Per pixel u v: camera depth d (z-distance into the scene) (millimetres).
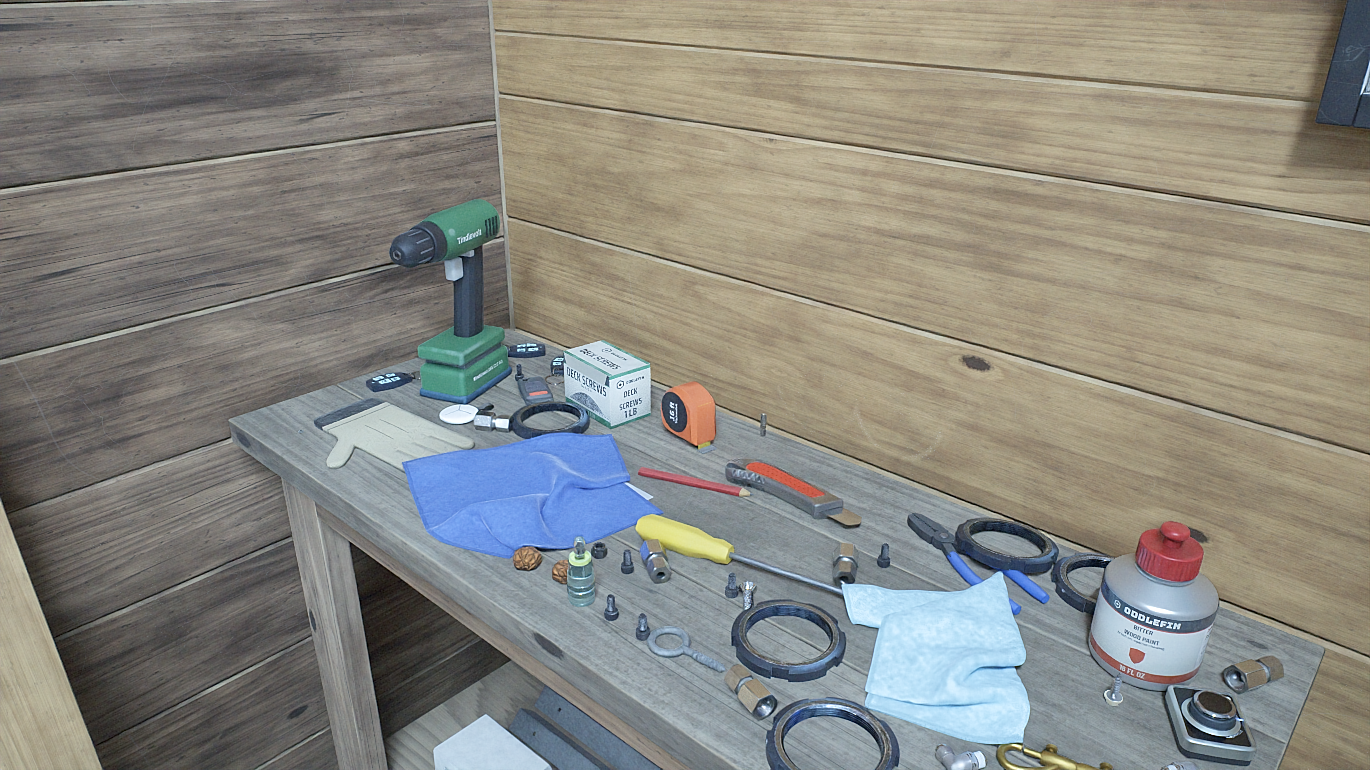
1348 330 774
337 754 1421
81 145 1034
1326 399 800
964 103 938
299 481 1105
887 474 1147
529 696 1586
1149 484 929
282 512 1355
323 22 1198
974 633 803
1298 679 782
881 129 1009
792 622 847
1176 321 864
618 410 1191
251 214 1199
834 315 1127
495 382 1308
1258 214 793
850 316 1111
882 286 1068
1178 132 815
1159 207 844
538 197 1434
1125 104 838
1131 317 891
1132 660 763
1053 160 896
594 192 1345
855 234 1071
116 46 1032
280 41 1164
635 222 1307
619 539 969
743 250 1191
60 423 1099
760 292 1194
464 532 970
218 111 1133
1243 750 688
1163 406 896
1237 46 766
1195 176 817
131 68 1050
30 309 1042
